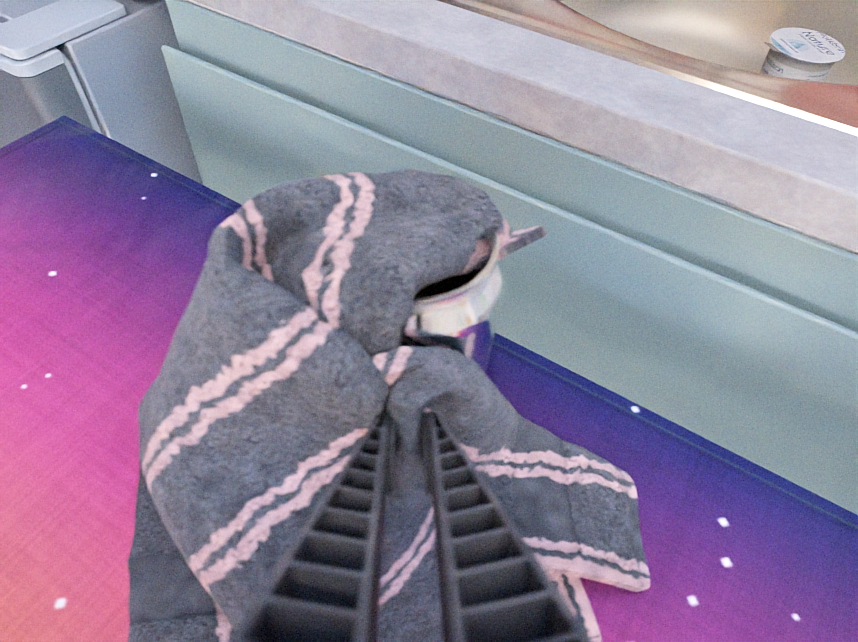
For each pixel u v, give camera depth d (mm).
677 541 260
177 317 324
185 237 363
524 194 374
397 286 170
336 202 193
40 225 364
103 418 284
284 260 200
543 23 379
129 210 376
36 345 308
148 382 297
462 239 190
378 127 422
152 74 555
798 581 252
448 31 373
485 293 194
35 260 345
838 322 331
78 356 305
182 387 188
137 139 572
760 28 656
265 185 517
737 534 263
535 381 309
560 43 370
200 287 180
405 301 170
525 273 415
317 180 197
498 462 255
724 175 315
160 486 202
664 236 355
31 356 304
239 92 453
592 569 232
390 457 151
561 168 362
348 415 178
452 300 186
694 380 396
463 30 374
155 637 219
